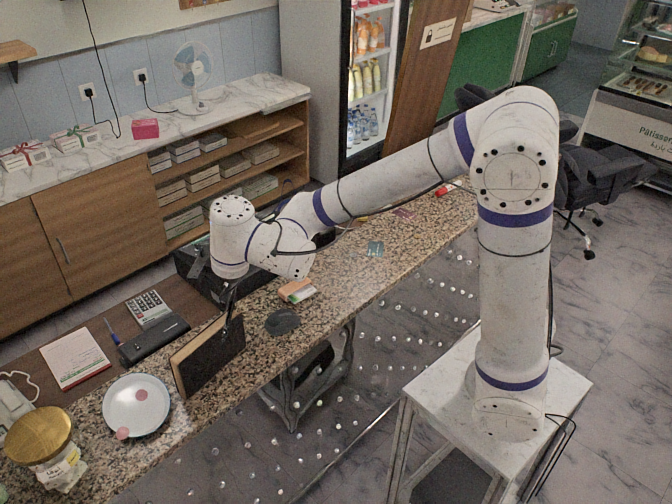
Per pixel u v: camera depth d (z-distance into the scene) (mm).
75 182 2441
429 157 1018
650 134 3630
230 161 3357
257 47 3391
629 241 3402
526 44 5224
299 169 3759
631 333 2746
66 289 2666
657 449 2205
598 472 2121
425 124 2642
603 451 2197
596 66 6228
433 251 1748
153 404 1244
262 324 1466
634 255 3283
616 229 3508
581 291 3004
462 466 1874
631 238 3429
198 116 2928
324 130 3570
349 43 3097
